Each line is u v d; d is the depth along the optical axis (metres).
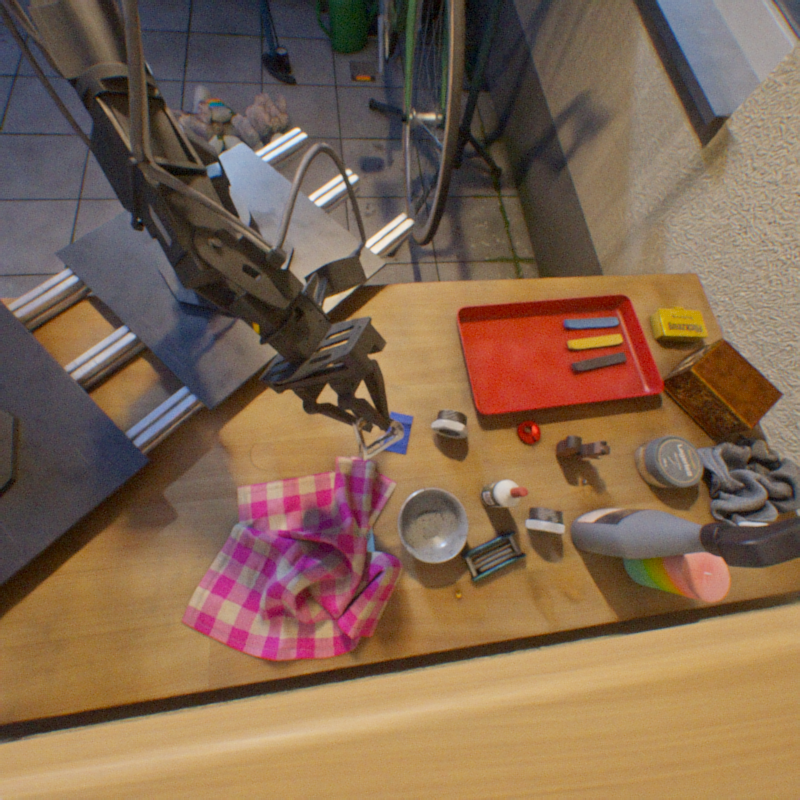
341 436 0.536
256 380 0.549
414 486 0.524
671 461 0.529
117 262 0.547
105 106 0.200
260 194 0.611
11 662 0.419
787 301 0.715
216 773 0.069
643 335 0.607
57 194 1.519
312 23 2.011
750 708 0.082
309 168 1.693
